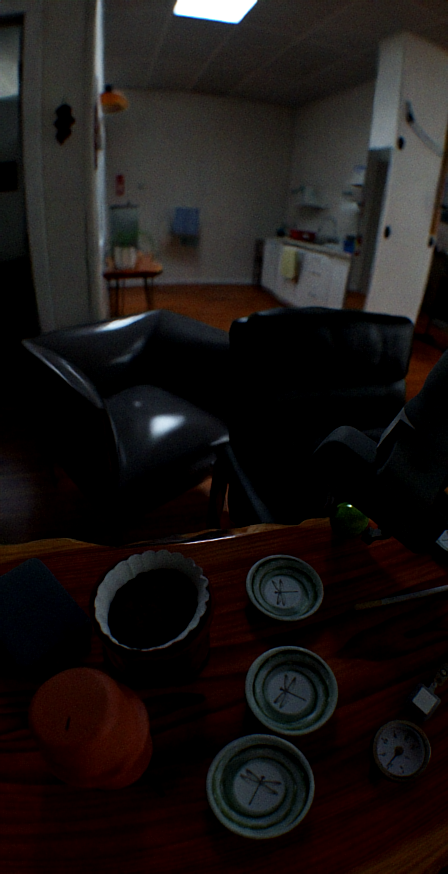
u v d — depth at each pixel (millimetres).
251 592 412
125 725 227
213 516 1032
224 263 5665
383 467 340
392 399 925
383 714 304
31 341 1263
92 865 182
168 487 1185
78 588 421
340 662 357
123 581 355
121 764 214
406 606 415
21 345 1232
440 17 1355
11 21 791
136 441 1180
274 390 821
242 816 223
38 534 1415
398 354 869
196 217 4714
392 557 483
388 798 232
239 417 895
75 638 346
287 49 2460
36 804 218
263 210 5281
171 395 1419
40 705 226
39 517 1492
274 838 211
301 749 281
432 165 2430
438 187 2562
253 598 403
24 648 316
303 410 858
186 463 1211
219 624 397
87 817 217
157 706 313
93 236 1411
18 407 2245
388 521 430
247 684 318
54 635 333
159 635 309
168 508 1599
